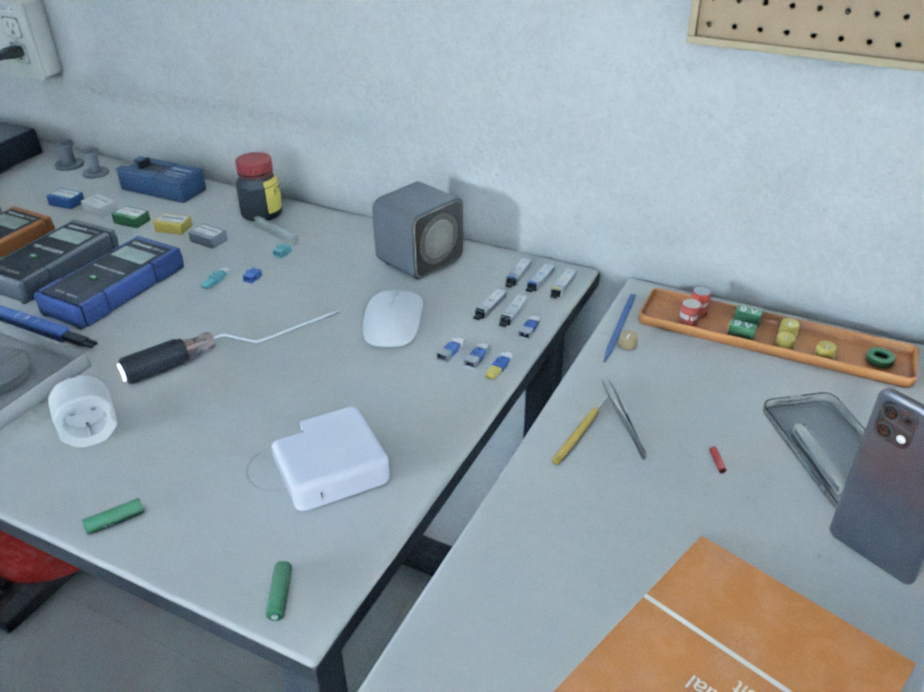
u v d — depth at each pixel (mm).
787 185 919
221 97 1224
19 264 1045
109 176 1337
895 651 615
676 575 673
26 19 1265
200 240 1142
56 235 1106
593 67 948
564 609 657
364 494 760
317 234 1171
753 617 640
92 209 1221
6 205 1254
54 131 1438
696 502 749
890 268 917
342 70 1103
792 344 923
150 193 1270
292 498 735
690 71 901
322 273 1083
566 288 1044
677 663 608
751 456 797
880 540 674
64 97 1380
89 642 1513
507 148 1054
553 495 757
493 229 1130
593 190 1030
